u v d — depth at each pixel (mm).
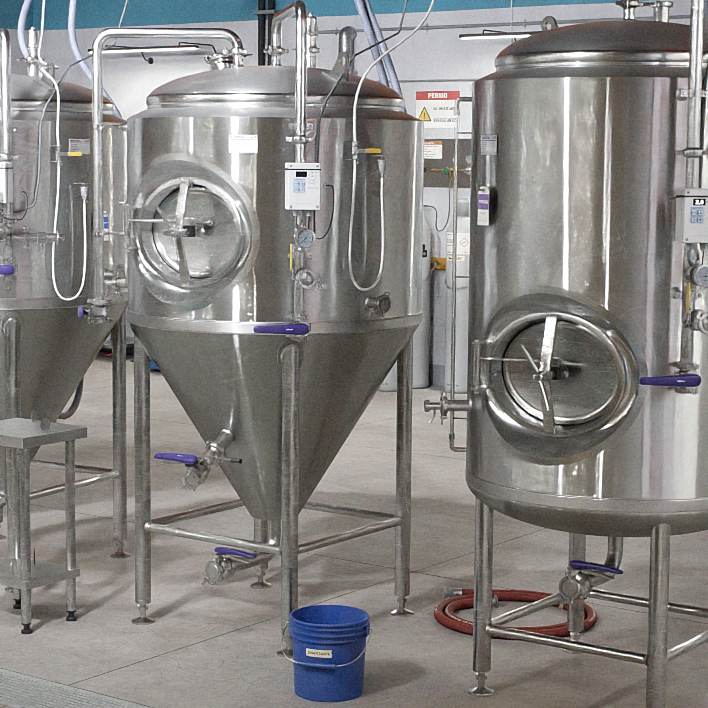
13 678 5933
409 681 5924
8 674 5968
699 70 5043
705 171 5216
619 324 5244
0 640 6375
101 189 6439
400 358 6666
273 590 7146
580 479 5325
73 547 6619
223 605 6901
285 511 6151
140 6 15087
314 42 6580
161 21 14961
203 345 6140
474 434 5652
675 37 5276
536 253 5332
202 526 8364
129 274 6419
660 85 5160
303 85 5844
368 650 6291
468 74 13200
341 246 6076
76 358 7286
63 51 15675
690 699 5753
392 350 6376
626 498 5299
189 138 6049
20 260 6930
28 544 6429
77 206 7035
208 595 7055
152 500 8982
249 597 7030
